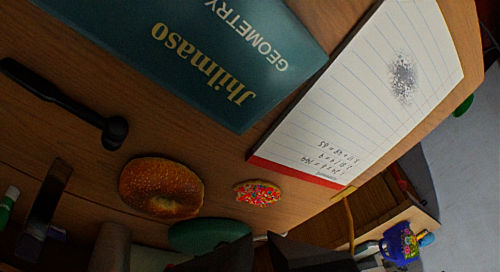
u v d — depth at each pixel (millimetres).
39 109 123
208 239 271
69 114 134
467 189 885
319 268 71
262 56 110
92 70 116
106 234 249
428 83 155
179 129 165
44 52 96
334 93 152
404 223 503
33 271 241
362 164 228
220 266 77
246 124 143
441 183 1046
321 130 178
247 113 137
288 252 87
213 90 121
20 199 207
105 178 195
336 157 209
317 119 169
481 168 844
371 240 580
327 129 179
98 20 79
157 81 111
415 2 103
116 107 140
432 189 1085
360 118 175
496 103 833
